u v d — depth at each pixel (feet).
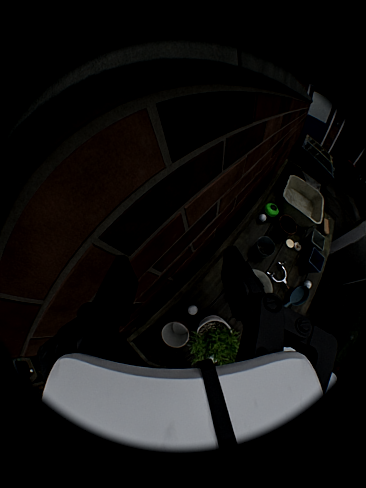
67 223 0.258
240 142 0.576
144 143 0.275
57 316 0.375
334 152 4.740
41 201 0.172
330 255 2.786
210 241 1.546
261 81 0.251
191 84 0.192
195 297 1.715
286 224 1.687
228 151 0.563
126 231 0.452
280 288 1.496
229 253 0.246
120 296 0.223
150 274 0.859
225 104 0.309
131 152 0.271
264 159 1.133
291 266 1.564
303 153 2.763
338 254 2.394
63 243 0.276
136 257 0.604
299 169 1.665
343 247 2.125
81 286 0.421
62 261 0.300
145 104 0.194
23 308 0.208
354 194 3.901
